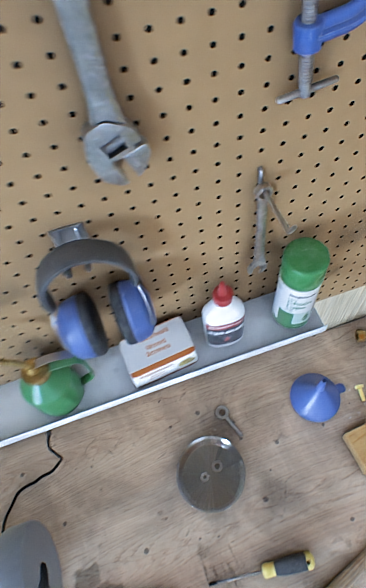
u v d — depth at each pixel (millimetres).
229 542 896
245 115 423
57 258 459
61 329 535
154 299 655
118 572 886
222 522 915
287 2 343
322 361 1063
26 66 319
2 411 702
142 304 543
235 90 395
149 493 951
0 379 706
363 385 1028
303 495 927
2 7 284
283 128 453
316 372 1051
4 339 612
